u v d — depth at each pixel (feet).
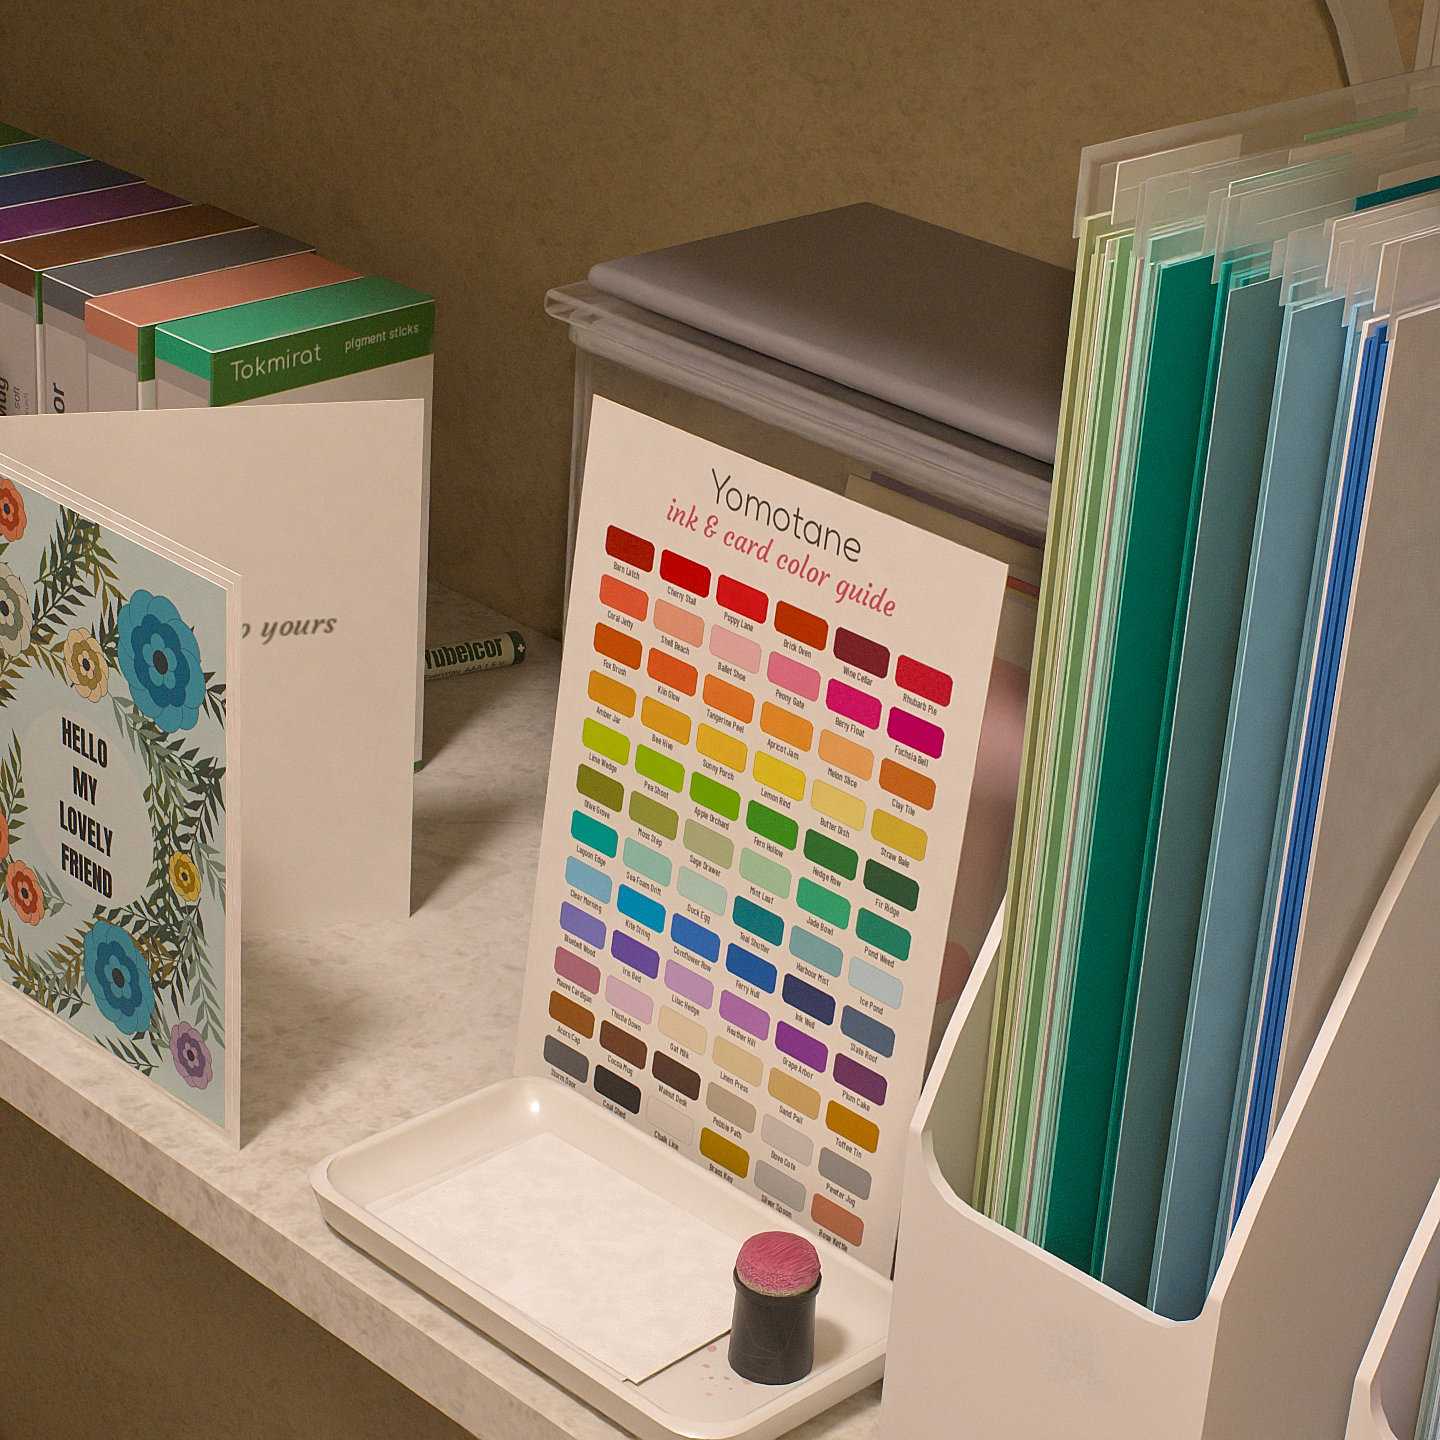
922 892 2.453
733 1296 2.511
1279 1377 2.047
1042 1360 2.081
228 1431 4.549
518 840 3.195
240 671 2.507
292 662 2.905
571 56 3.375
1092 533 1.955
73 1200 4.684
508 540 3.641
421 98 3.554
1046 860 2.041
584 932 2.718
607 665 2.644
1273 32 2.774
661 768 2.622
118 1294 4.663
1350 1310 2.085
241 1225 2.625
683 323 2.617
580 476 3.531
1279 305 1.819
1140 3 2.862
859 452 2.440
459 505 3.685
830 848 2.510
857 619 2.450
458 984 2.943
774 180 3.220
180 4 3.806
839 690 2.475
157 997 2.704
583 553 2.640
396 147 3.603
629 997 2.694
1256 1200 1.956
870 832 2.478
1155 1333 2.006
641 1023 2.690
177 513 2.817
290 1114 2.736
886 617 2.430
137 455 2.785
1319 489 1.833
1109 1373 2.043
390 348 3.093
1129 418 1.907
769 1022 2.587
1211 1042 1.956
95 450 2.773
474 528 3.677
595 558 2.632
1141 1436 2.037
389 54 3.572
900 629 2.422
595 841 2.690
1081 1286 2.040
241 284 3.110
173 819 2.620
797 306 2.528
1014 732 2.605
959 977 2.654
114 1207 4.609
